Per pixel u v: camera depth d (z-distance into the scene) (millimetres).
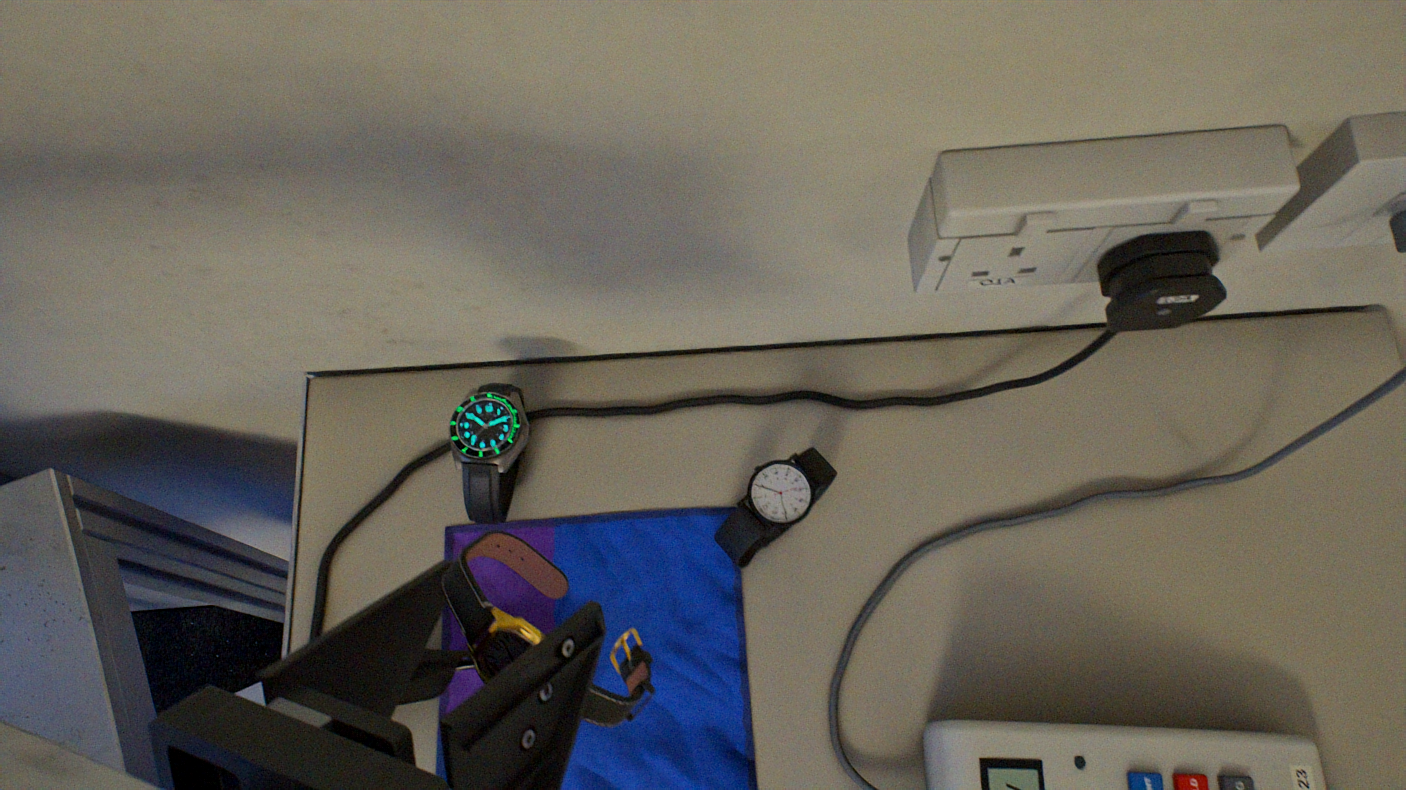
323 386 672
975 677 611
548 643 344
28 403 705
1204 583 626
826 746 600
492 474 591
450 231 510
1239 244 506
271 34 370
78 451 810
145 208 476
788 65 402
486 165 456
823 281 593
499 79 399
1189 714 604
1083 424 657
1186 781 548
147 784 243
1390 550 632
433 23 368
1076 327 689
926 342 676
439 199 481
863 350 674
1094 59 413
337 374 687
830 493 645
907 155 469
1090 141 466
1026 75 419
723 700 607
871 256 566
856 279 593
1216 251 496
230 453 840
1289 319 677
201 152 436
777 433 658
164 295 561
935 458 652
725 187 485
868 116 438
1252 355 670
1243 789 554
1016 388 665
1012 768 532
